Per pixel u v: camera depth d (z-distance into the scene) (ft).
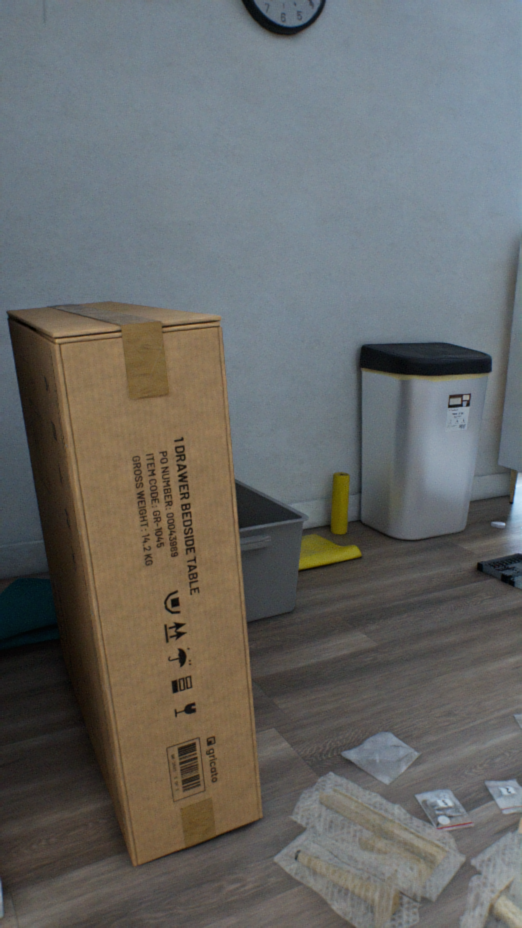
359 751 4.129
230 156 6.578
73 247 6.098
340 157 7.122
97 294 6.285
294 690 4.744
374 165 7.329
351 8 6.815
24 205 5.838
